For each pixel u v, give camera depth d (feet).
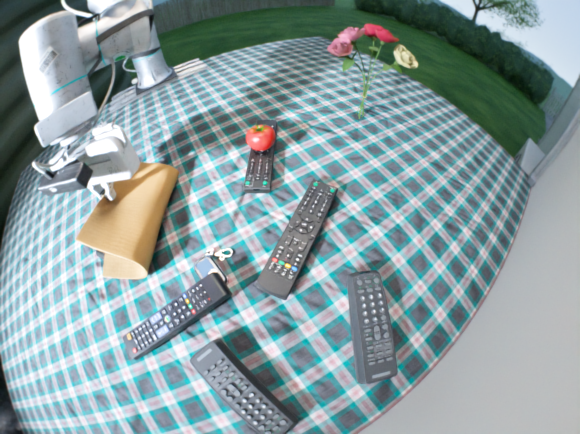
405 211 1.270
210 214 1.266
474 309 0.919
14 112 1.582
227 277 1.074
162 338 0.823
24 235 1.154
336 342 0.906
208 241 1.176
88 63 0.669
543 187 1.091
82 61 0.552
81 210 1.297
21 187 1.535
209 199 1.322
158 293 1.013
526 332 0.402
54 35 0.316
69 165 0.702
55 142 0.606
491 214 1.254
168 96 2.109
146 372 0.784
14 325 0.685
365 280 0.983
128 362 0.796
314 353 0.882
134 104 2.115
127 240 0.956
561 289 0.342
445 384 0.588
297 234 1.128
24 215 1.283
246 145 1.571
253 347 0.897
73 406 0.541
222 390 0.714
